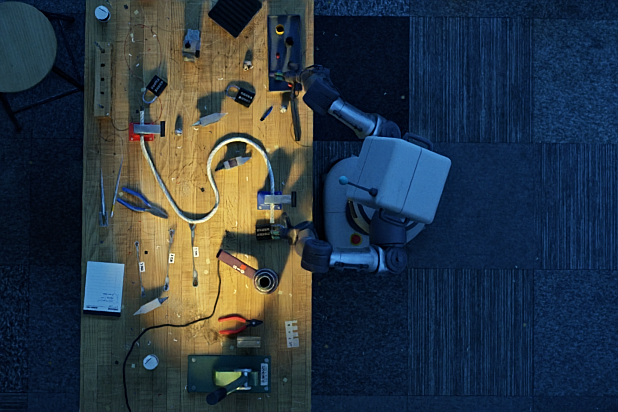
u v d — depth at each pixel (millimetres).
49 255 4928
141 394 4040
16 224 4930
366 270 3693
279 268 4063
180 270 4057
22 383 4907
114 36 4082
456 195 4965
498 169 4971
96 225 4058
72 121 4950
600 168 4978
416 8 4990
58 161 4943
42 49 4337
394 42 4983
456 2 4994
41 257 4927
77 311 4922
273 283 3855
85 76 4075
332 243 4690
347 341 4935
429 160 3143
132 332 4047
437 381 4936
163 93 4078
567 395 4942
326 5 4984
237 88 4074
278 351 4053
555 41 4995
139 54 4081
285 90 4063
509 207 4966
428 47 4985
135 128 3978
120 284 4042
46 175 4940
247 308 4056
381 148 3157
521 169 4973
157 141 4071
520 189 4970
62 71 4467
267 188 4072
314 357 4931
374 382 4931
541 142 4978
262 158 4075
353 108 3677
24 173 4939
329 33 4980
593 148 4981
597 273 4962
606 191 4975
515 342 4947
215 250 4061
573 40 4996
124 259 4055
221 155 4073
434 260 4953
